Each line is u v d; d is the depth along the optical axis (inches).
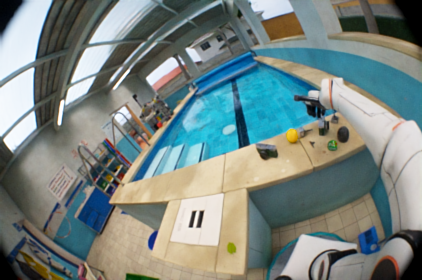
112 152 150.67
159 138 88.69
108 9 37.95
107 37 66.02
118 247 67.21
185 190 31.42
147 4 58.34
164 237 22.76
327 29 20.72
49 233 44.36
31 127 49.03
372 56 9.61
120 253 61.56
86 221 81.40
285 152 23.67
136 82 235.59
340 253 6.20
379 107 3.17
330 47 24.38
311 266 10.67
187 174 36.14
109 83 168.89
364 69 14.68
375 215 15.50
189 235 20.86
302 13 25.36
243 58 150.49
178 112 120.12
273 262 23.98
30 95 29.77
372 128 3.26
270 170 22.82
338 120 19.73
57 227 56.88
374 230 12.38
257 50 143.70
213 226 20.24
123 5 44.57
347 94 6.27
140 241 64.87
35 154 57.95
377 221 13.55
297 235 32.38
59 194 74.87
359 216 20.68
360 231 17.09
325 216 30.47
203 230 20.49
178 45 199.96
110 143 145.66
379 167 2.68
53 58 30.72
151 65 228.10
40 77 31.83
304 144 22.09
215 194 26.05
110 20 49.62
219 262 14.53
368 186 20.54
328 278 4.71
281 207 28.86
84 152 119.70
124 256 58.24
